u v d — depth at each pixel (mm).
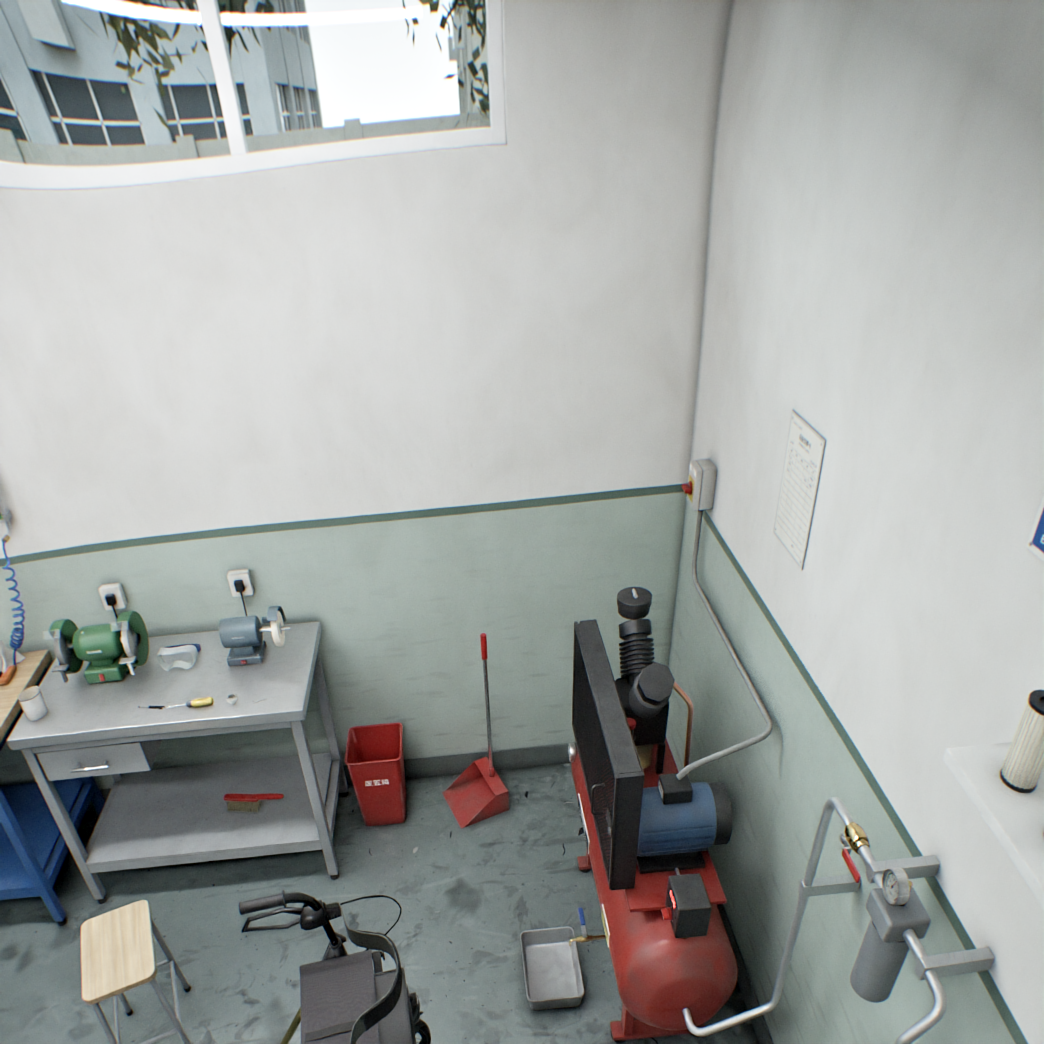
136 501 2916
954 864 1466
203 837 3254
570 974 2910
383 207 2410
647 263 2556
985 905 1372
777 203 1951
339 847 3481
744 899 2714
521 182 2392
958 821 1443
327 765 3545
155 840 3260
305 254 2475
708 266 2543
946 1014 1521
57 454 2782
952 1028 1500
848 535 1787
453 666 3431
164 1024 2878
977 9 1293
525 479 2968
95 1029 2879
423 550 3107
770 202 1993
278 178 2335
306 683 2909
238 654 3023
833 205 1669
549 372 2750
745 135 2108
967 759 1134
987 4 1277
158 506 2934
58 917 3224
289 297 2549
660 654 3469
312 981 2194
